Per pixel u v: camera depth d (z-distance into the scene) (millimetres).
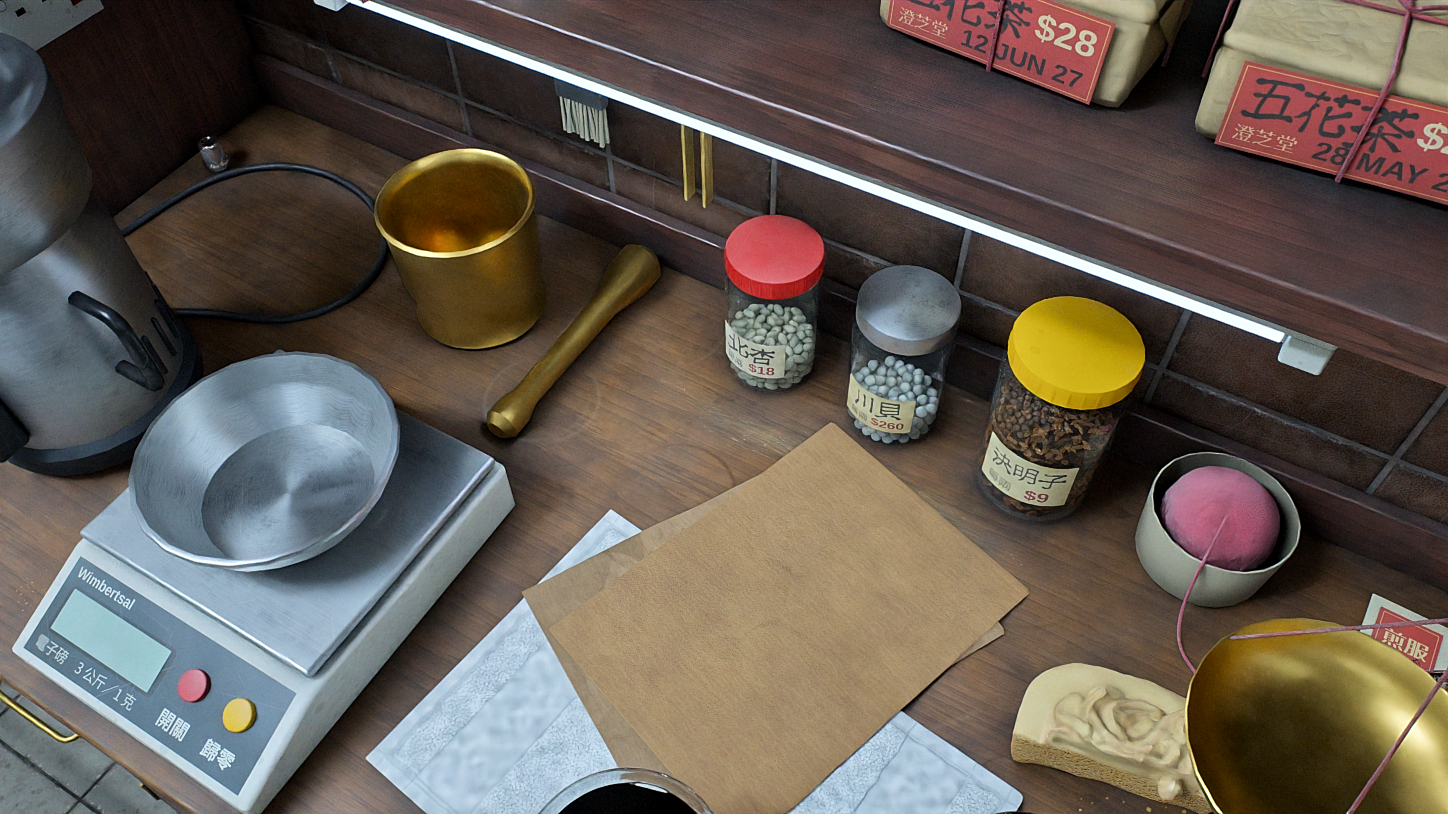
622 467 839
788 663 733
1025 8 472
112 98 974
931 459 841
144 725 688
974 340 847
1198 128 474
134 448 830
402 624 732
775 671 730
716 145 856
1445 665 734
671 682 726
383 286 958
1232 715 598
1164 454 815
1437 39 433
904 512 808
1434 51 428
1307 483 765
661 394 882
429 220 915
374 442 756
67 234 735
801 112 492
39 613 728
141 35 974
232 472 754
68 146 706
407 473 755
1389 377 693
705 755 696
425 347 915
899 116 490
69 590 728
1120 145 476
